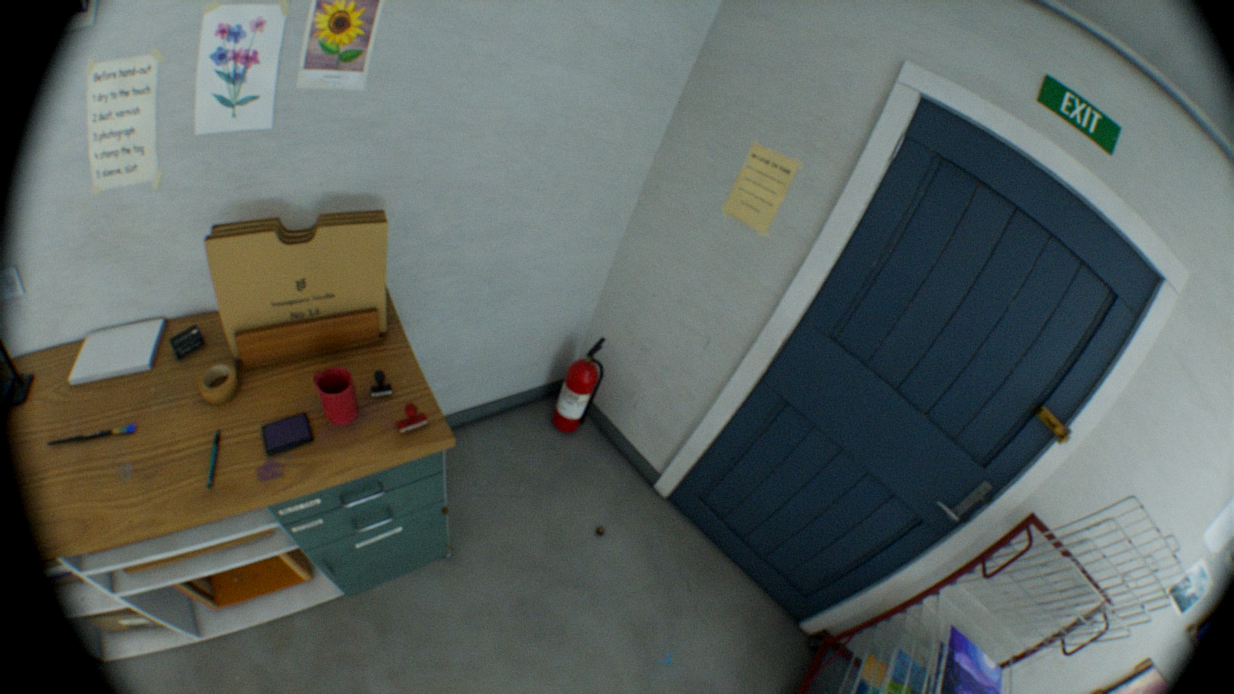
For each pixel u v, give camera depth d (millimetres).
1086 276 551
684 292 1551
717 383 1511
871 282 1055
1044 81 498
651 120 1380
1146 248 363
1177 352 296
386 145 772
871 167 959
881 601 1074
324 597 718
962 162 770
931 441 953
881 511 1094
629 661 1046
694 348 1563
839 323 1151
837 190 1065
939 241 881
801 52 1018
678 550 1566
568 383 1776
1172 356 312
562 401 1839
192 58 255
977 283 816
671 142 1461
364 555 727
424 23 628
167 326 447
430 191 955
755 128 1209
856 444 1142
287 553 616
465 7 665
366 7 500
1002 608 700
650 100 1305
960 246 837
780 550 1410
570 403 1815
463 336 1402
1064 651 367
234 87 379
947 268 877
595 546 1447
